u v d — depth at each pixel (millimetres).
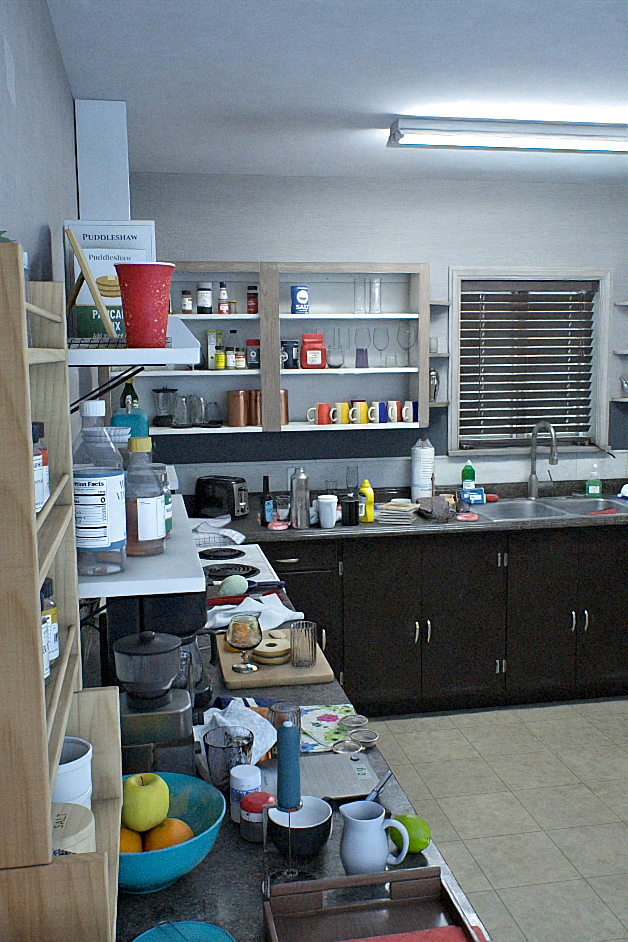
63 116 2611
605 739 4030
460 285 4670
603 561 4336
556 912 2798
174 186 4350
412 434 4721
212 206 4394
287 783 1315
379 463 4701
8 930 774
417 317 4373
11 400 722
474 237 4654
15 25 1591
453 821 3343
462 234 4640
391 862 1365
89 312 1829
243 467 4572
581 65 2754
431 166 4254
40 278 1855
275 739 1740
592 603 4352
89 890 783
